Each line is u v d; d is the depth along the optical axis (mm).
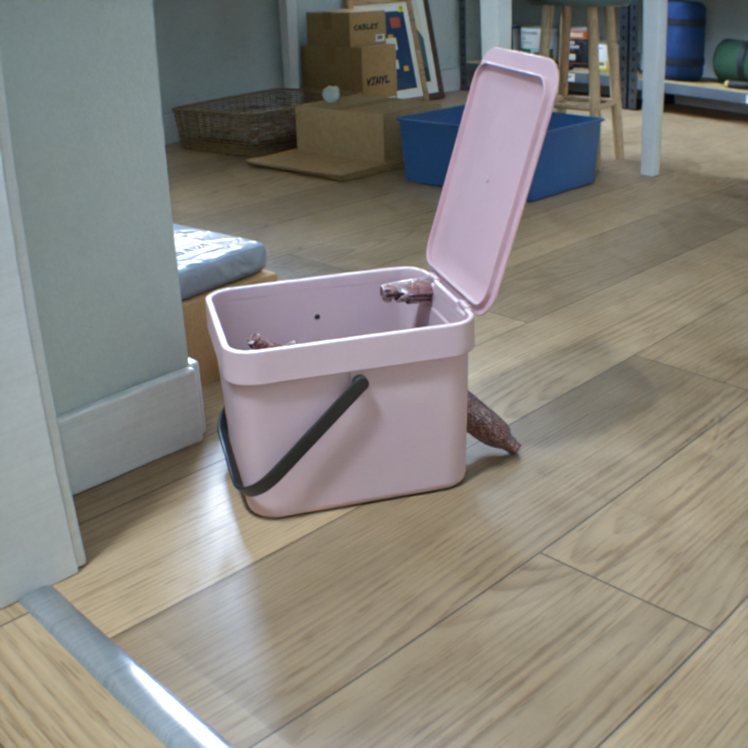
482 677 759
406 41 3526
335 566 909
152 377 1090
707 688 728
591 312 1496
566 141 2156
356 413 957
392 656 788
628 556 901
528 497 1008
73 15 890
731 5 3237
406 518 981
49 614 842
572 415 1176
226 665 783
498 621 824
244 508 1009
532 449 1102
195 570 909
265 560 921
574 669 762
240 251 1305
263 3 3137
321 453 966
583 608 834
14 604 862
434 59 3655
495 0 1777
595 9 2286
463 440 1015
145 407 1077
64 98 912
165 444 1112
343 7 3385
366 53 3102
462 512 987
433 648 795
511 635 806
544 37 2380
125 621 839
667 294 1563
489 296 949
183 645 807
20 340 797
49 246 951
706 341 1375
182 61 2990
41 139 909
